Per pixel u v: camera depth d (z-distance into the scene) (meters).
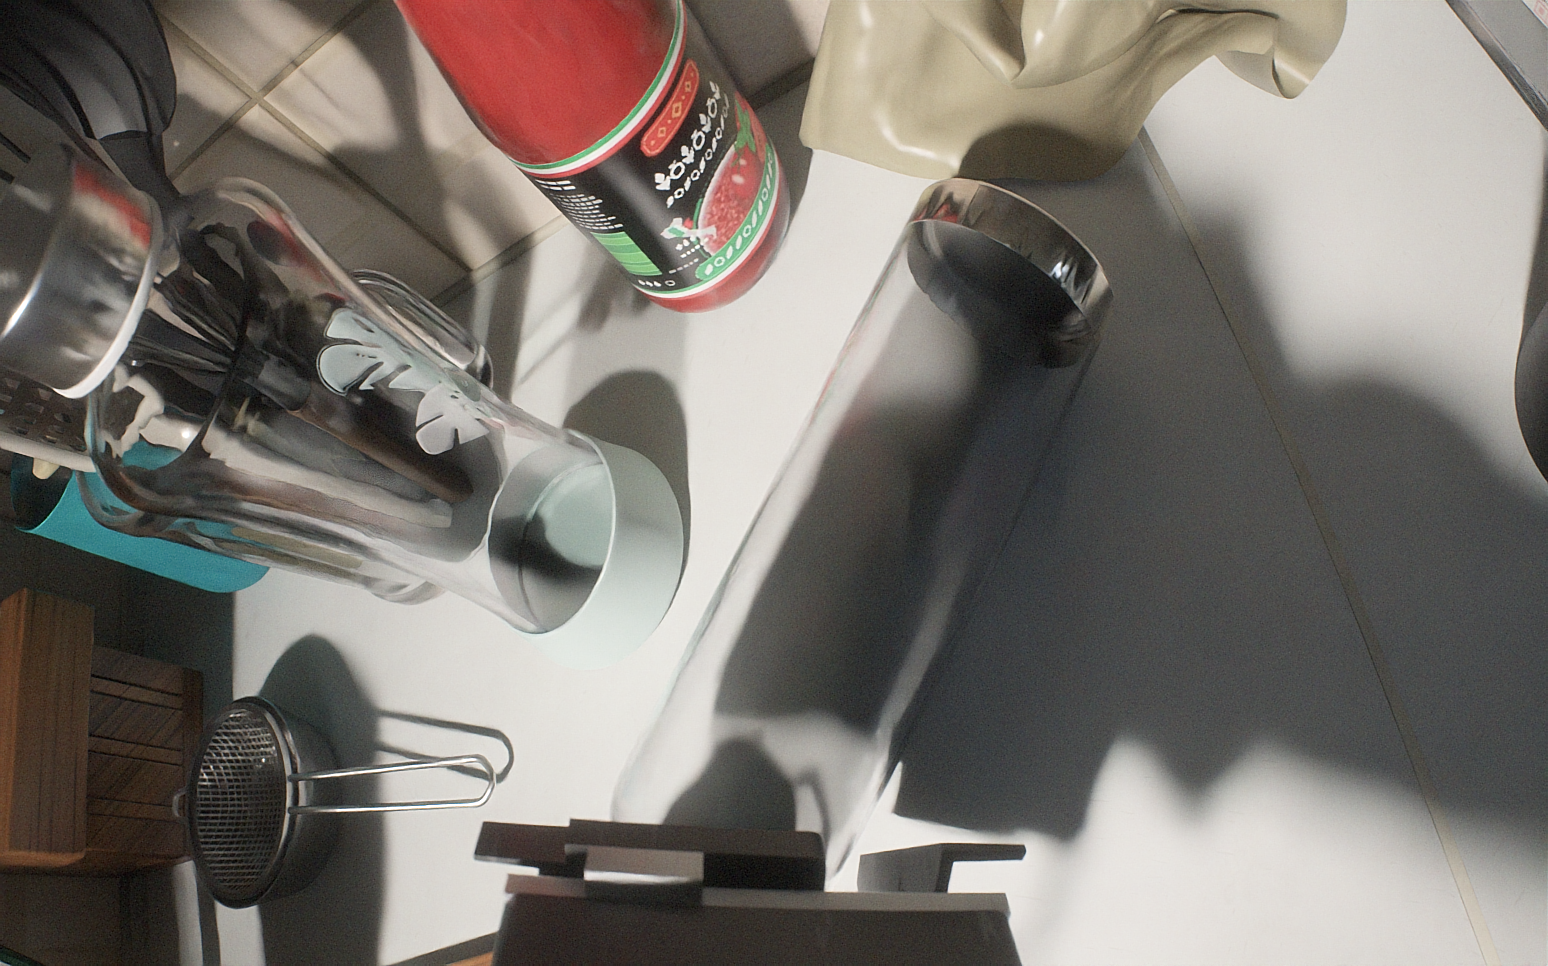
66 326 0.170
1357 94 0.307
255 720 0.404
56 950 0.414
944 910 0.177
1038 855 0.288
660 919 0.169
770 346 0.379
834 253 0.379
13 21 0.208
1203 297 0.313
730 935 0.167
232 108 0.338
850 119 0.362
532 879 0.175
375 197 0.402
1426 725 0.251
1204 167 0.324
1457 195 0.283
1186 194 0.325
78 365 0.178
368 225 0.412
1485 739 0.243
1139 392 0.314
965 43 0.314
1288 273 0.302
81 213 0.168
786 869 0.181
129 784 0.413
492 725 0.386
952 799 0.304
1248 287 0.307
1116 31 0.302
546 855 0.180
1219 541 0.291
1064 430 0.321
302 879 0.387
